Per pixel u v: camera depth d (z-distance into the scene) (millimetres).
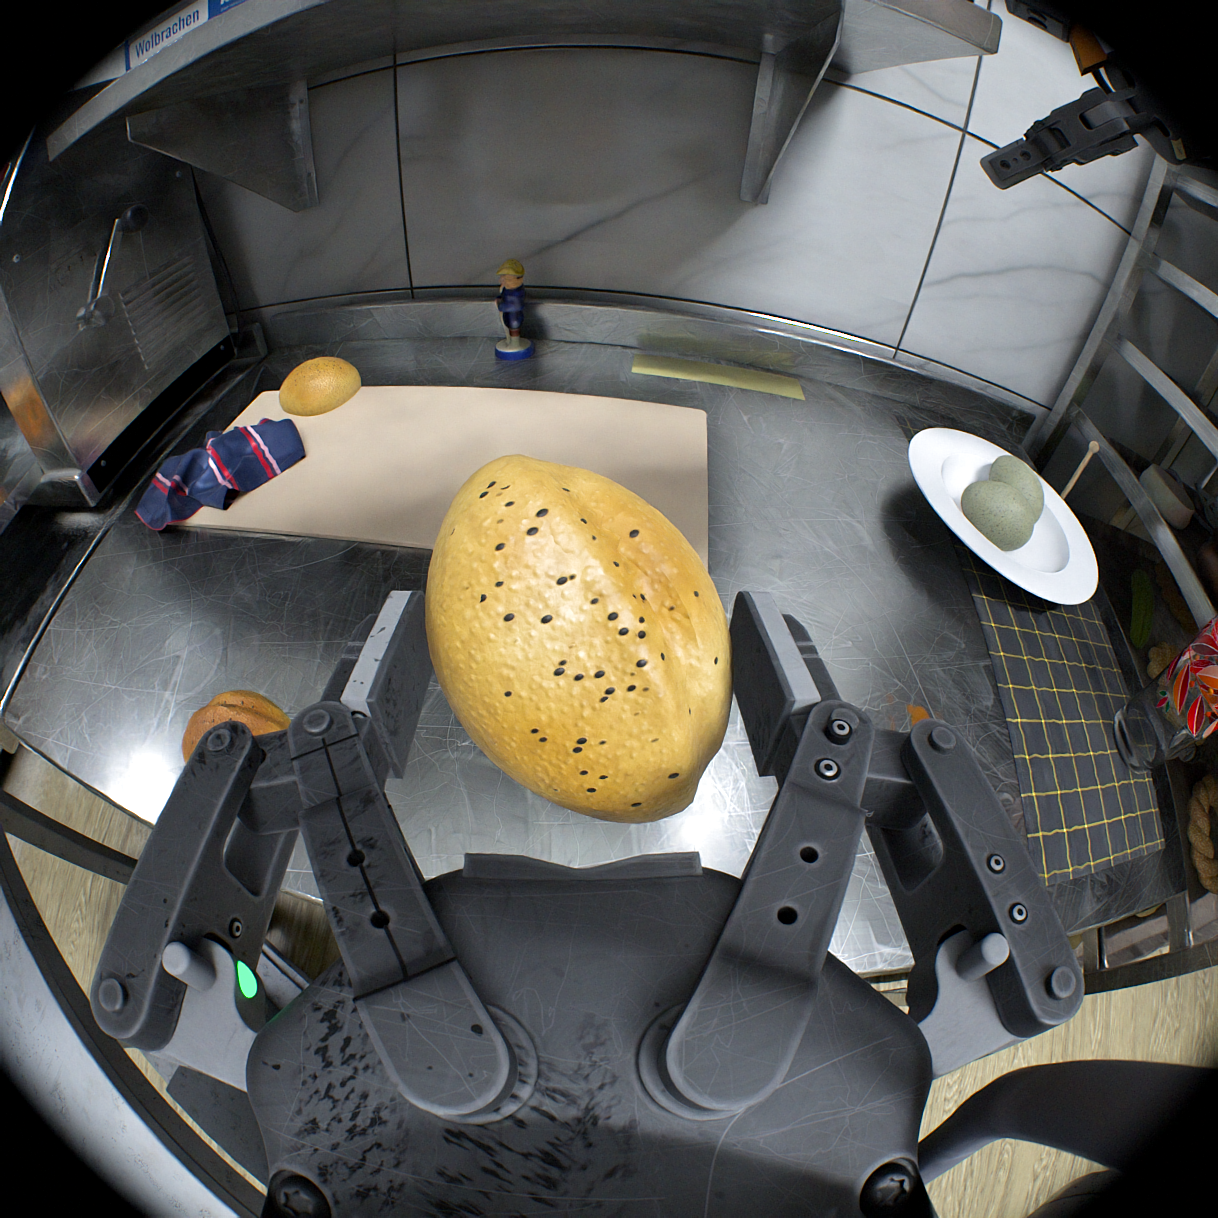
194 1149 134
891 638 331
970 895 58
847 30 152
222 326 485
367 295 543
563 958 52
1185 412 277
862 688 307
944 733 78
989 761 277
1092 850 233
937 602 354
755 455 440
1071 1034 674
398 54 284
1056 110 103
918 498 429
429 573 113
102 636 286
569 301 517
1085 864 227
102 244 244
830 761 75
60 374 263
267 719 234
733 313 533
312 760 71
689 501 389
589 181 423
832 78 282
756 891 54
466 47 287
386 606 106
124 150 198
